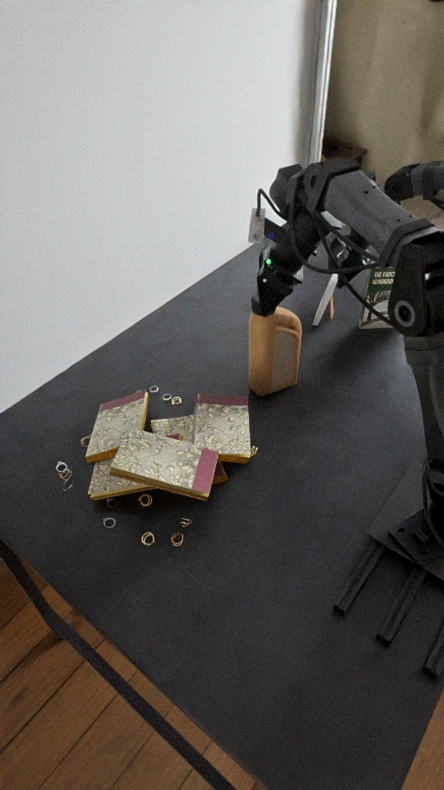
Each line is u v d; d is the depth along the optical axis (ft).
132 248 3.865
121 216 3.643
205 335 4.098
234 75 3.957
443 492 2.401
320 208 2.559
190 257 4.476
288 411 3.440
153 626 2.420
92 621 2.447
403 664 2.263
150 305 4.316
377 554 2.582
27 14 2.581
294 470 3.073
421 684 2.202
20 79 2.687
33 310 3.377
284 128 4.789
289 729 2.096
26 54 2.659
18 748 4.573
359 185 2.332
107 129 3.244
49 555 2.711
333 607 2.437
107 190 3.447
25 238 3.106
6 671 5.051
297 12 4.238
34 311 3.387
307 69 4.686
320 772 1.988
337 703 2.159
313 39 4.564
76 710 4.779
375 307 3.950
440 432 2.322
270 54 4.189
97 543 2.754
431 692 2.178
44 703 4.834
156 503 2.931
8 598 5.599
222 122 4.073
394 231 2.108
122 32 3.043
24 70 2.684
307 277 4.701
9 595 5.624
